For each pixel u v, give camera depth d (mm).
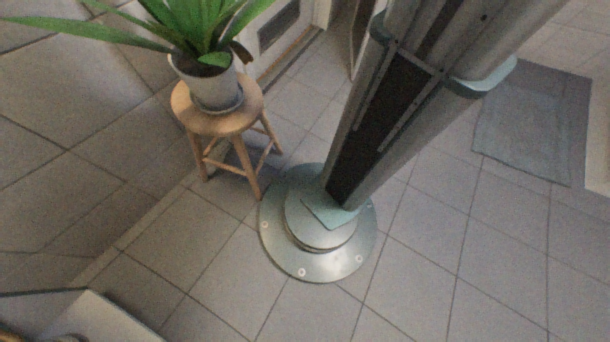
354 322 832
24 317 609
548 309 929
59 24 366
